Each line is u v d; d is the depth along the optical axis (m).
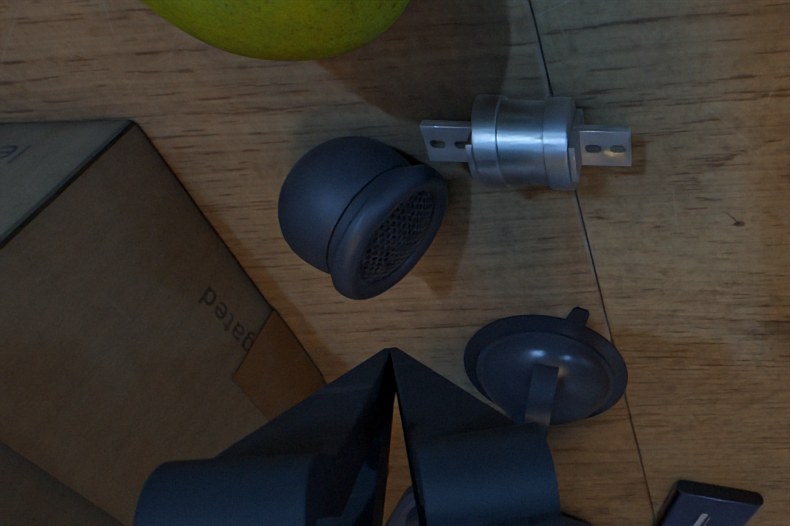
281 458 0.094
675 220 0.257
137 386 0.222
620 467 0.394
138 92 0.217
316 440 0.112
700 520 0.424
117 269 0.215
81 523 0.201
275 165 0.238
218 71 0.212
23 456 0.185
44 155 0.209
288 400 0.300
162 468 0.089
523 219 0.257
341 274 0.210
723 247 0.267
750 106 0.222
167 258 0.235
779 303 0.291
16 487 0.182
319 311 0.294
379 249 0.217
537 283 0.282
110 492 0.211
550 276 0.279
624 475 0.401
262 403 0.282
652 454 0.384
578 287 0.284
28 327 0.187
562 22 0.201
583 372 0.306
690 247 0.267
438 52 0.208
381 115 0.224
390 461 0.389
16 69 0.211
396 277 0.244
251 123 0.226
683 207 0.252
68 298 0.199
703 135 0.230
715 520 0.424
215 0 0.133
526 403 0.315
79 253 0.203
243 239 0.264
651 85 0.216
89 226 0.206
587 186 0.245
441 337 0.307
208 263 0.254
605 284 0.282
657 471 0.398
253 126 0.227
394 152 0.222
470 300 0.289
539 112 0.204
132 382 0.220
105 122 0.222
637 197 0.249
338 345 0.312
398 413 0.353
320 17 0.143
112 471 0.212
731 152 0.235
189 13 0.137
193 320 0.246
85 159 0.207
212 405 0.255
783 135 0.230
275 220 0.257
